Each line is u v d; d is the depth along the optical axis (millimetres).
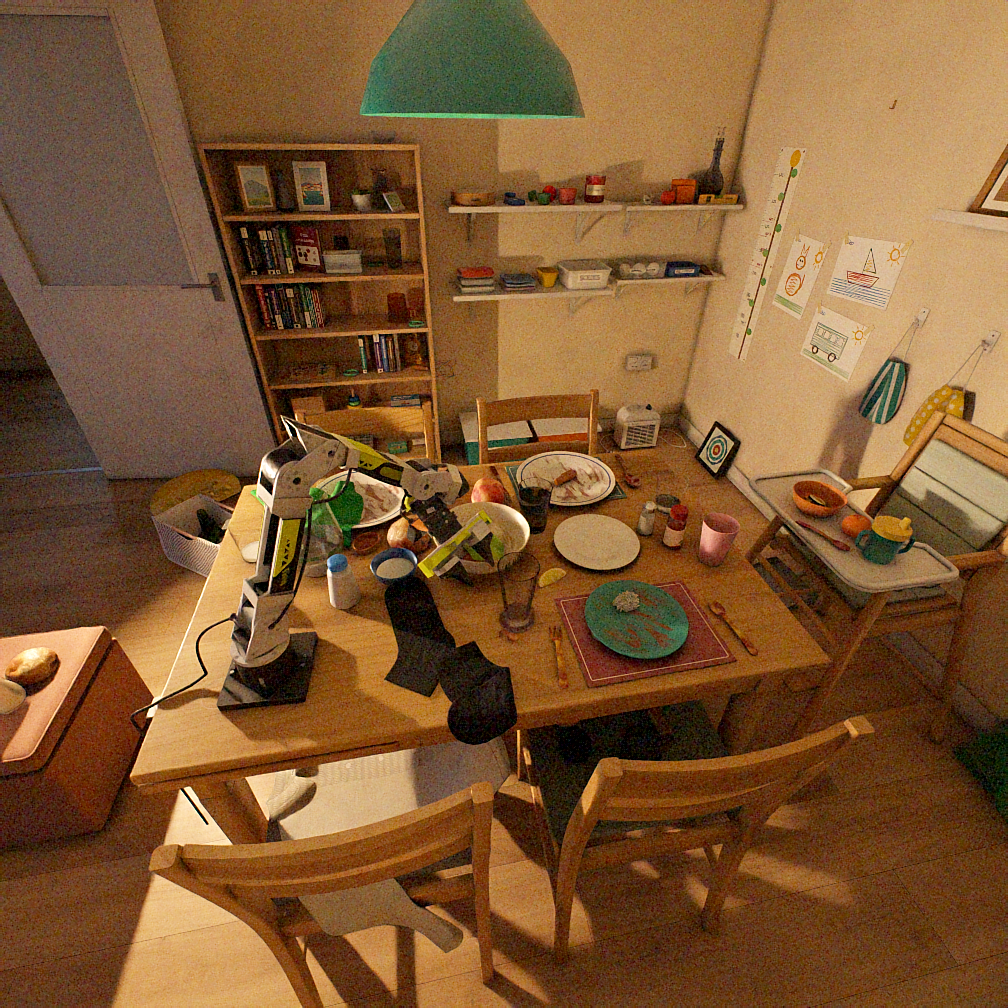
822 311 2097
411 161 2251
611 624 1014
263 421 2614
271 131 2131
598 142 2366
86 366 2412
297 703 882
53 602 2060
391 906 920
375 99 632
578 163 2399
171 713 865
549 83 616
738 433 2725
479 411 1579
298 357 2638
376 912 919
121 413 2555
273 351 2587
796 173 2160
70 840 1376
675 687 916
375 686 910
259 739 830
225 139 2119
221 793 911
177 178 2003
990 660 1593
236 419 2601
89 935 1215
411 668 939
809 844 1383
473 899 1278
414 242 2434
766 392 2478
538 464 1481
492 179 2373
